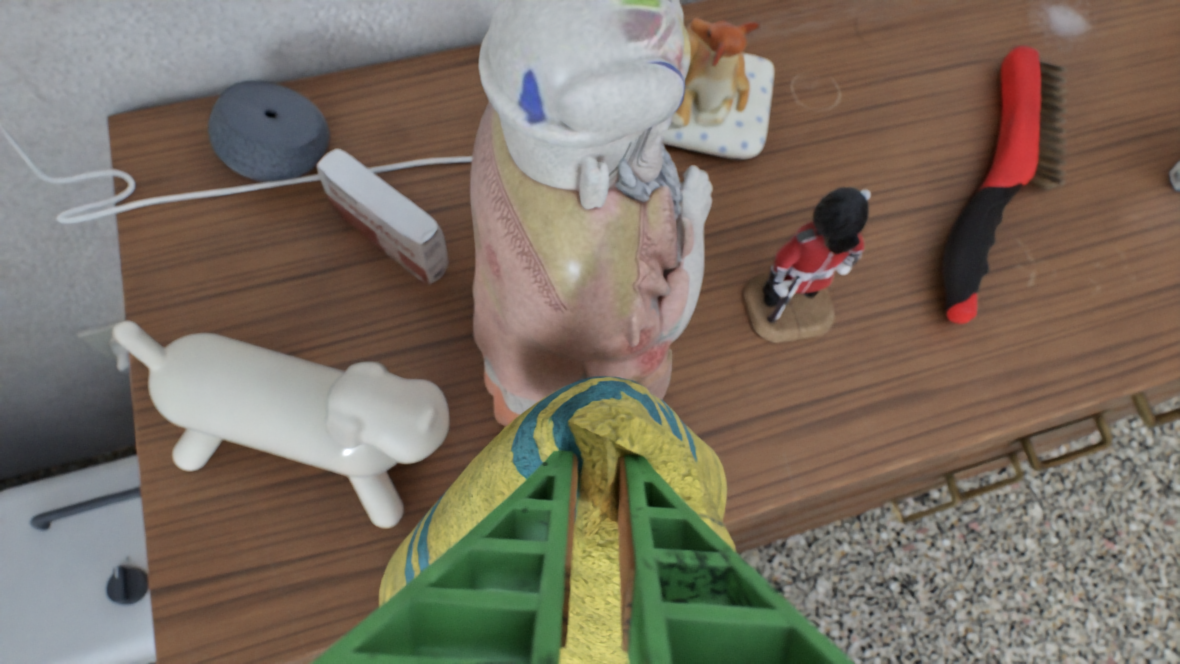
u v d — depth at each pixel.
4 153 0.641
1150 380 0.575
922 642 1.250
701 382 0.555
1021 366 0.574
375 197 0.532
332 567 0.489
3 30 0.545
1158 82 0.699
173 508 0.499
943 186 0.638
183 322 0.552
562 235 0.299
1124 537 1.339
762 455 0.535
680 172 0.630
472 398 0.540
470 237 0.594
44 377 0.974
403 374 0.545
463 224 0.598
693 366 0.559
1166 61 0.710
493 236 0.330
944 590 1.286
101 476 0.829
